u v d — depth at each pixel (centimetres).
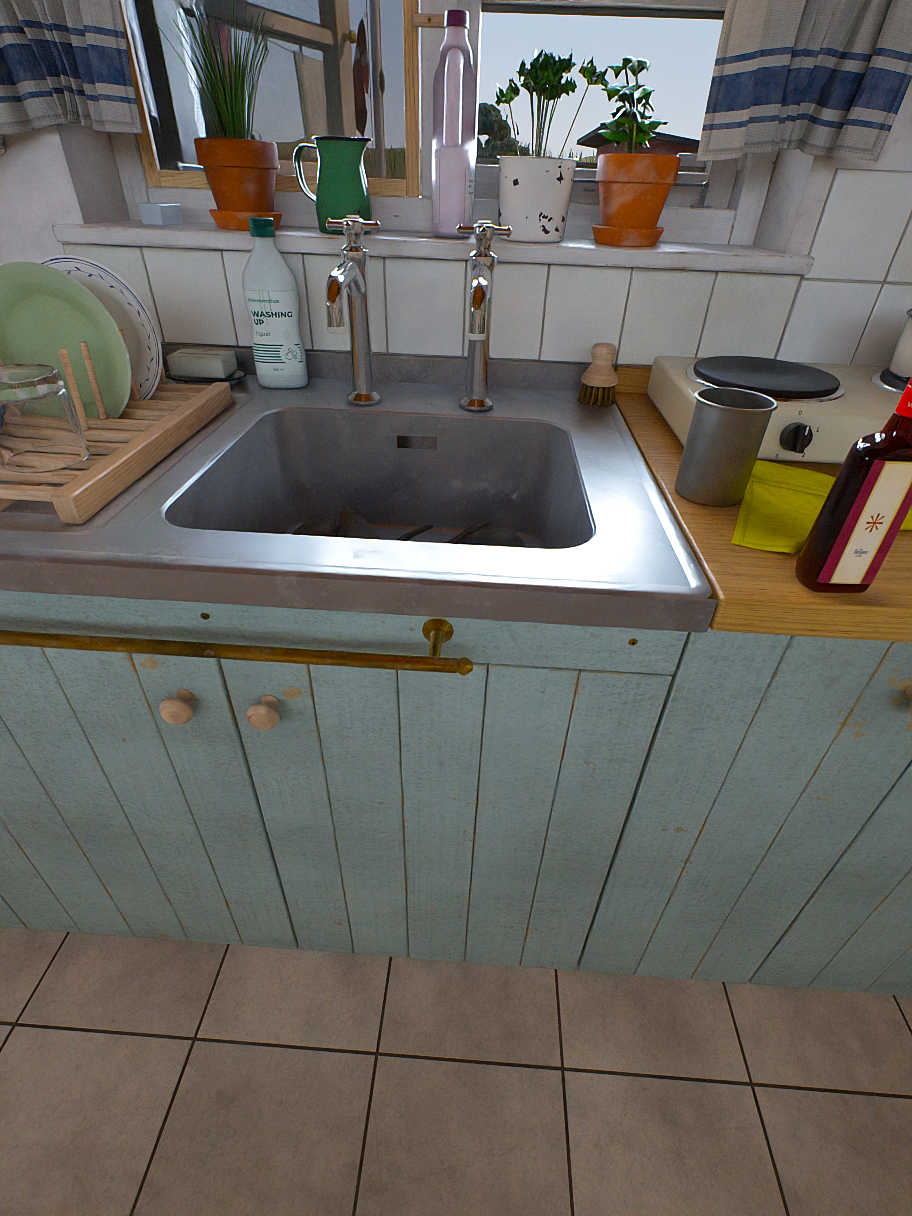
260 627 57.5
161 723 66.6
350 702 62.9
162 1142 85.7
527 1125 88.5
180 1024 97.6
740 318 90.1
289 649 52.3
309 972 104.6
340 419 86.0
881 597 49.3
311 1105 89.6
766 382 73.2
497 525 93.6
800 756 63.7
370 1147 86.0
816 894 79.4
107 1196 81.0
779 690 58.4
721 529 58.4
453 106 78.7
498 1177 83.8
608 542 55.6
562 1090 92.2
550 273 88.1
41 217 88.4
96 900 92.0
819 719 60.4
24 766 72.8
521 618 50.7
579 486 67.8
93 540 52.9
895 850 72.6
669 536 56.9
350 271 71.6
